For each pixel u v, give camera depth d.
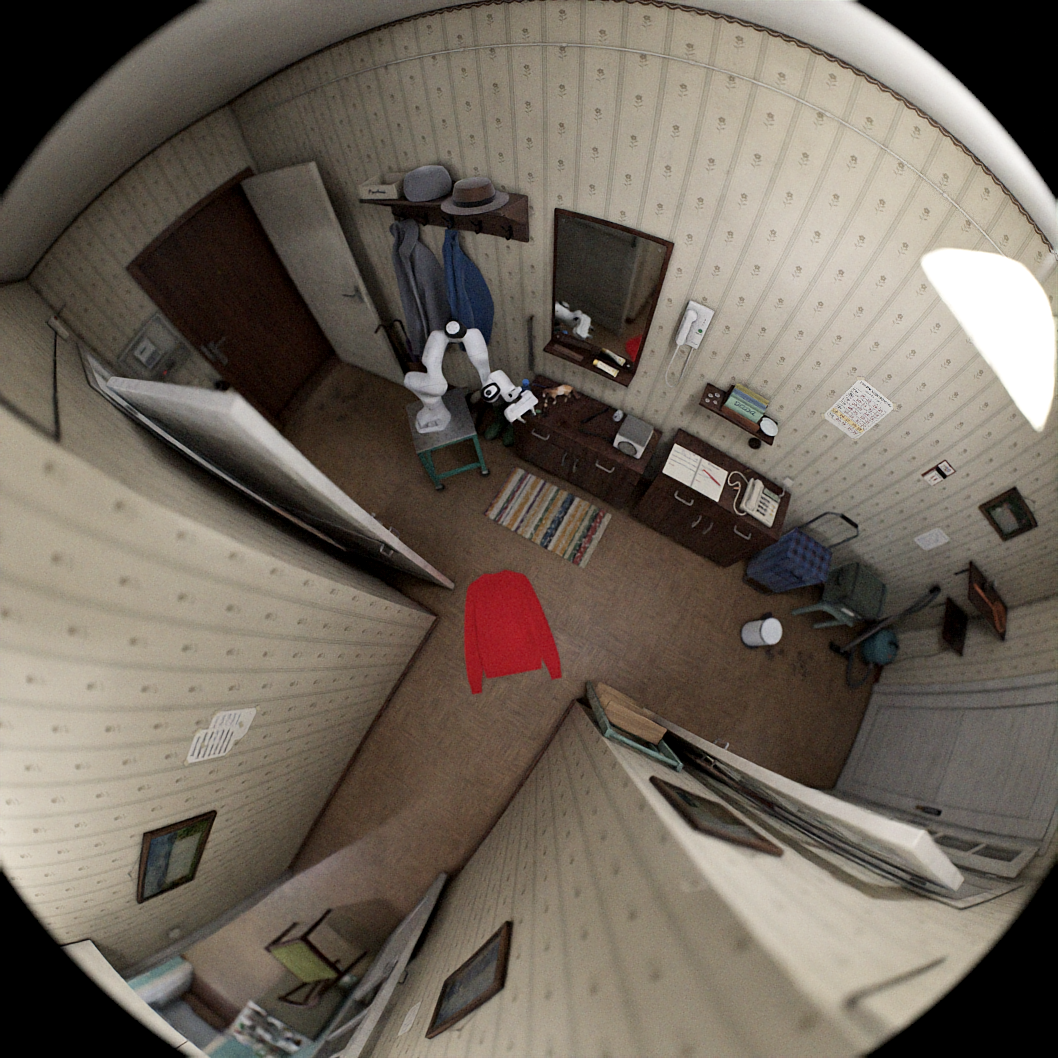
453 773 2.098
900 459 1.127
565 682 2.271
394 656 1.986
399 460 2.794
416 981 0.762
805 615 2.316
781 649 2.252
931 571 1.404
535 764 2.063
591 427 2.096
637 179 0.881
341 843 1.903
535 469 2.729
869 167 0.375
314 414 2.988
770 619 2.066
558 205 1.125
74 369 0.497
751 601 2.375
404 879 1.825
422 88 0.724
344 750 1.902
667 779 0.968
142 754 0.499
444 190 1.131
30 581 0.212
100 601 0.369
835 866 0.453
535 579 2.482
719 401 1.532
